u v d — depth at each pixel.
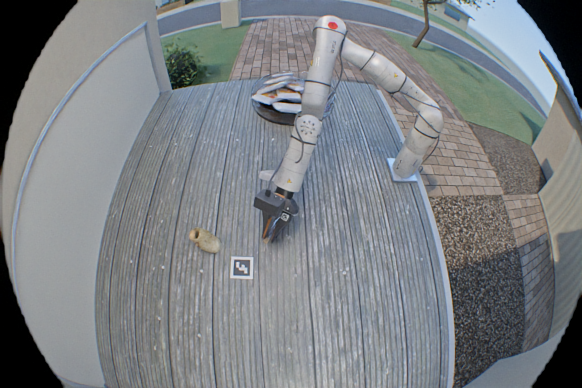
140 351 0.506
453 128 2.418
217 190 0.833
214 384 0.497
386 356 0.566
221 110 1.064
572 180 0.943
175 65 2.174
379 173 0.910
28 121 0.155
